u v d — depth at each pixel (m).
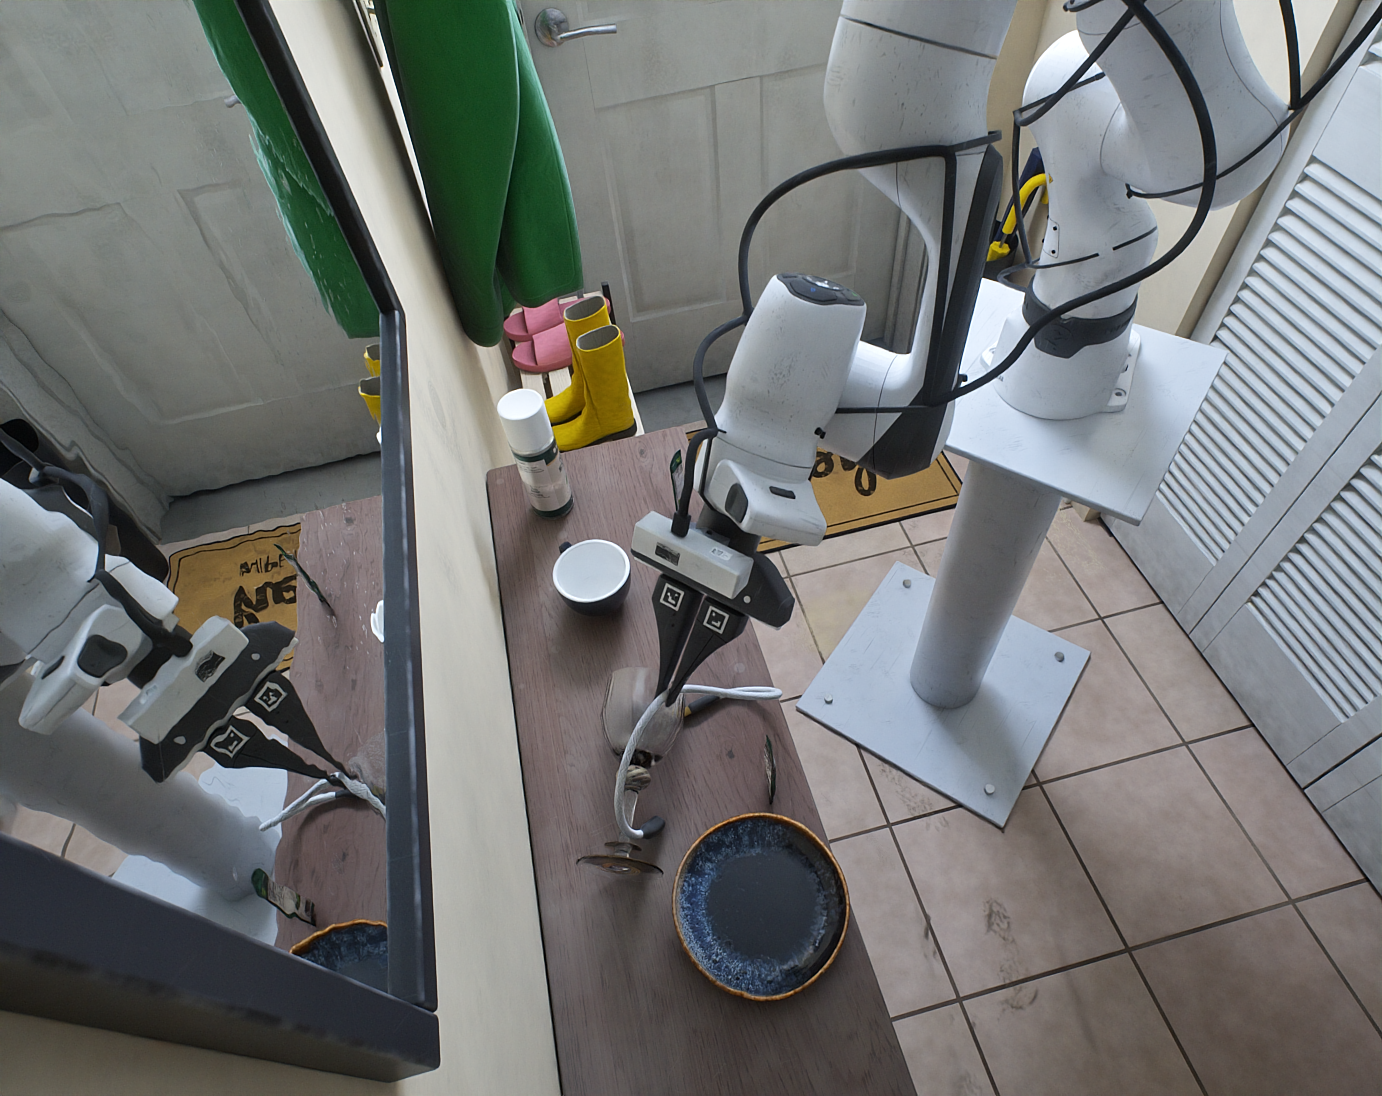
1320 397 1.267
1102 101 0.755
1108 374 0.962
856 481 2.047
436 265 1.111
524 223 1.081
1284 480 1.361
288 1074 0.276
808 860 0.718
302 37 0.665
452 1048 0.436
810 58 1.702
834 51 0.543
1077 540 1.890
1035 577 1.839
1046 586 1.822
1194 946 1.369
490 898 0.586
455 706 0.622
